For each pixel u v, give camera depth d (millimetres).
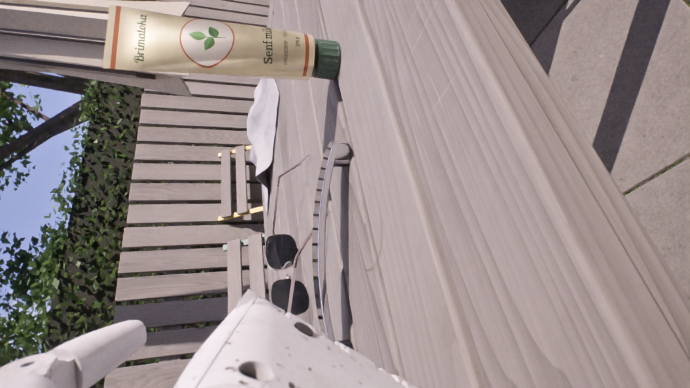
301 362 79
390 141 235
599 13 892
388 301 239
